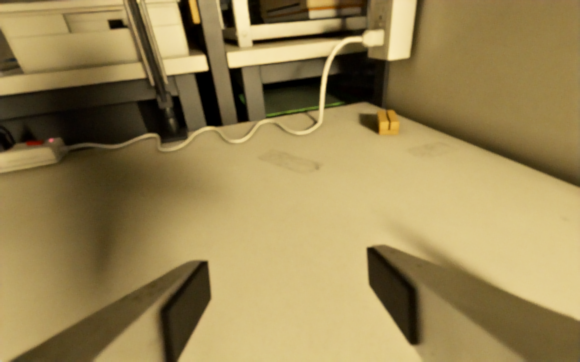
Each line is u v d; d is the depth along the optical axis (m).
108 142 0.674
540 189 0.316
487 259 0.235
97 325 0.052
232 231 0.293
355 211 0.307
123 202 0.361
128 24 0.538
